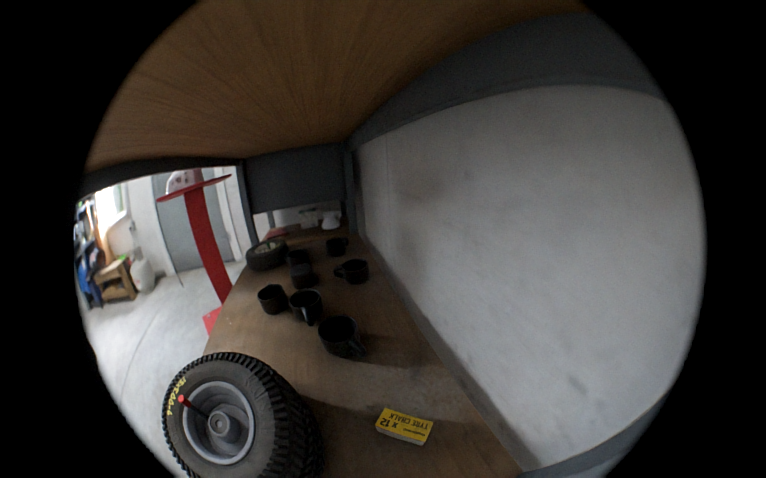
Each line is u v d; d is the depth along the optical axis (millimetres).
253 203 931
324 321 441
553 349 174
